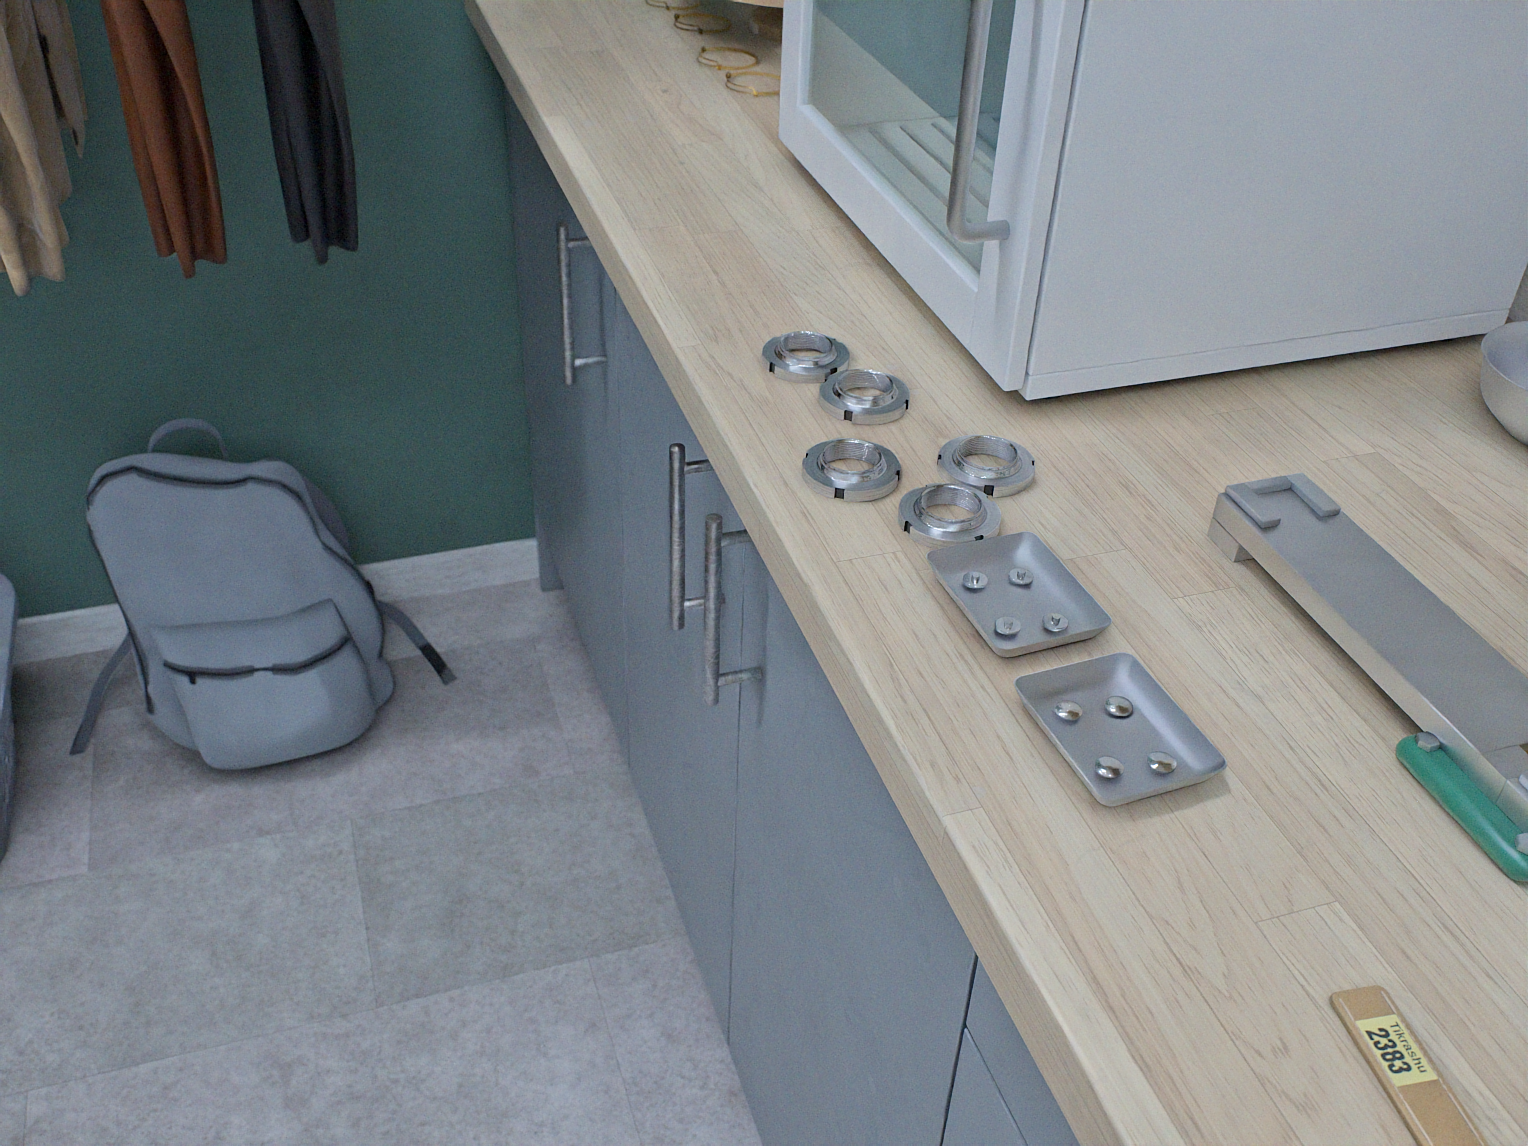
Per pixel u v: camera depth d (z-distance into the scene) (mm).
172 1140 1518
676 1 1672
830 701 942
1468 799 676
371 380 2022
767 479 893
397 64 1788
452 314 2002
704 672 1078
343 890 1787
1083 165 863
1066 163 859
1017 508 877
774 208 1218
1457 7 881
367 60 1774
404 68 1793
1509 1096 567
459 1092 1573
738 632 1140
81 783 1914
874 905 923
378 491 2127
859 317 1067
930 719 727
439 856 1835
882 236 1099
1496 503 899
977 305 964
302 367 1979
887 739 728
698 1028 1647
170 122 1252
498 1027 1639
